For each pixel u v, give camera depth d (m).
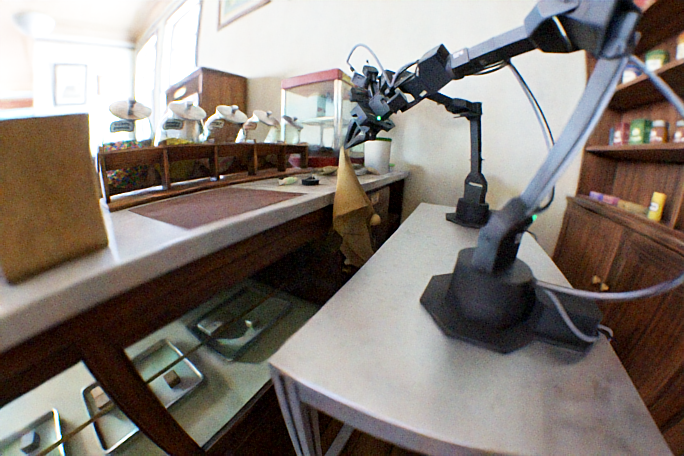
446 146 1.223
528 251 0.539
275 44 1.502
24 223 0.097
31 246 0.104
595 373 0.159
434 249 0.556
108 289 0.145
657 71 0.253
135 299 0.181
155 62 2.413
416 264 0.478
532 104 0.259
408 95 1.227
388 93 0.409
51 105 1.762
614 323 0.439
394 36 1.129
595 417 0.112
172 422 0.218
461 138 1.167
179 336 0.587
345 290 0.384
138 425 0.185
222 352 0.554
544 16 0.128
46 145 0.105
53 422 0.198
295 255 0.769
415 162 1.339
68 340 0.113
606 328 0.218
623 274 0.451
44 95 1.602
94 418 0.163
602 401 0.123
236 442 0.330
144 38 2.467
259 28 1.513
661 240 0.289
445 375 0.214
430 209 0.985
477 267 0.289
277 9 1.385
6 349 0.062
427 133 1.251
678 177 0.325
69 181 0.135
